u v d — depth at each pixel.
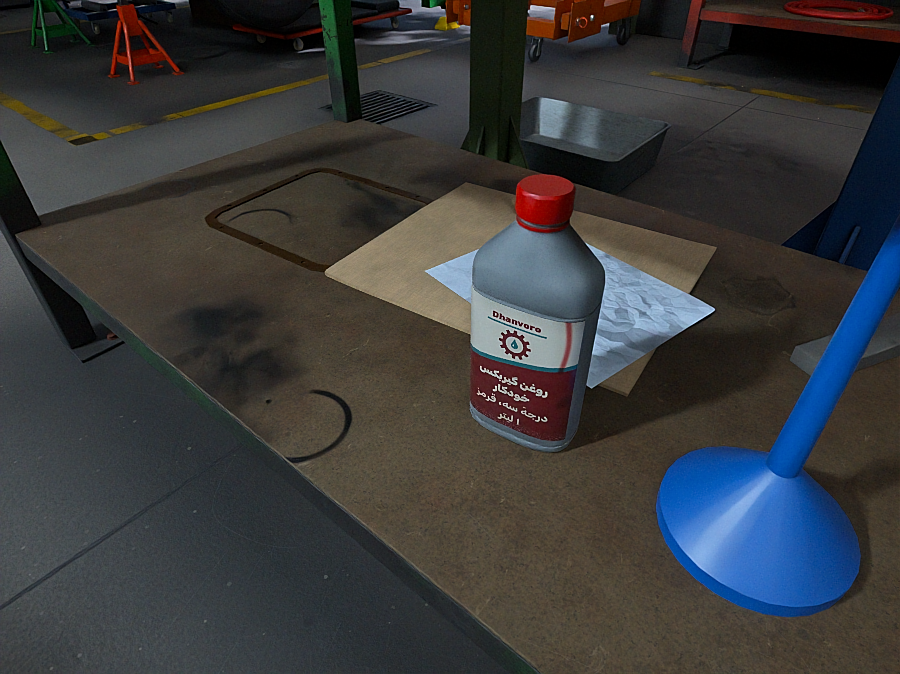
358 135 1.150
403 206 0.896
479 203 0.893
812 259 0.763
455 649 0.588
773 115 1.918
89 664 0.579
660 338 0.626
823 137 1.751
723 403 0.554
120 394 0.886
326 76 2.341
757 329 0.645
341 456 0.506
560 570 0.421
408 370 0.594
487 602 0.402
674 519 0.432
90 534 0.695
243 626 0.608
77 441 0.812
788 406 0.550
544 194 0.384
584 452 0.507
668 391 0.567
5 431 0.828
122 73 2.401
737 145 1.703
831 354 0.337
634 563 0.424
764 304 0.683
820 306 0.679
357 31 3.052
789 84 2.208
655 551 0.432
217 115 1.956
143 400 0.876
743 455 0.430
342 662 0.579
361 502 0.468
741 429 0.527
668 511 0.439
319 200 0.915
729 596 0.399
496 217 0.855
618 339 0.625
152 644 0.594
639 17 2.914
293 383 0.580
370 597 0.632
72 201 1.430
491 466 0.496
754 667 0.368
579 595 0.406
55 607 0.625
